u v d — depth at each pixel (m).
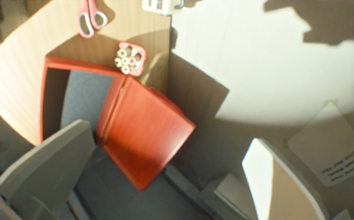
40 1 0.131
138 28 0.358
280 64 0.246
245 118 0.422
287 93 0.264
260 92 0.332
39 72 0.226
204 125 0.630
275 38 0.222
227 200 0.552
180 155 1.096
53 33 0.202
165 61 0.540
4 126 0.575
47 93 0.267
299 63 0.203
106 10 0.258
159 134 0.372
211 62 0.415
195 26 0.377
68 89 0.312
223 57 0.370
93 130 0.477
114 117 0.440
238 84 0.380
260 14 0.216
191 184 1.324
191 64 0.488
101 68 0.326
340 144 0.149
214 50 0.380
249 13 0.235
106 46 0.328
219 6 0.279
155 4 0.269
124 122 0.437
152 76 0.544
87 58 0.309
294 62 0.213
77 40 0.258
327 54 0.131
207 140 0.676
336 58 0.114
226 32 0.315
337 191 0.145
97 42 0.301
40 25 0.167
